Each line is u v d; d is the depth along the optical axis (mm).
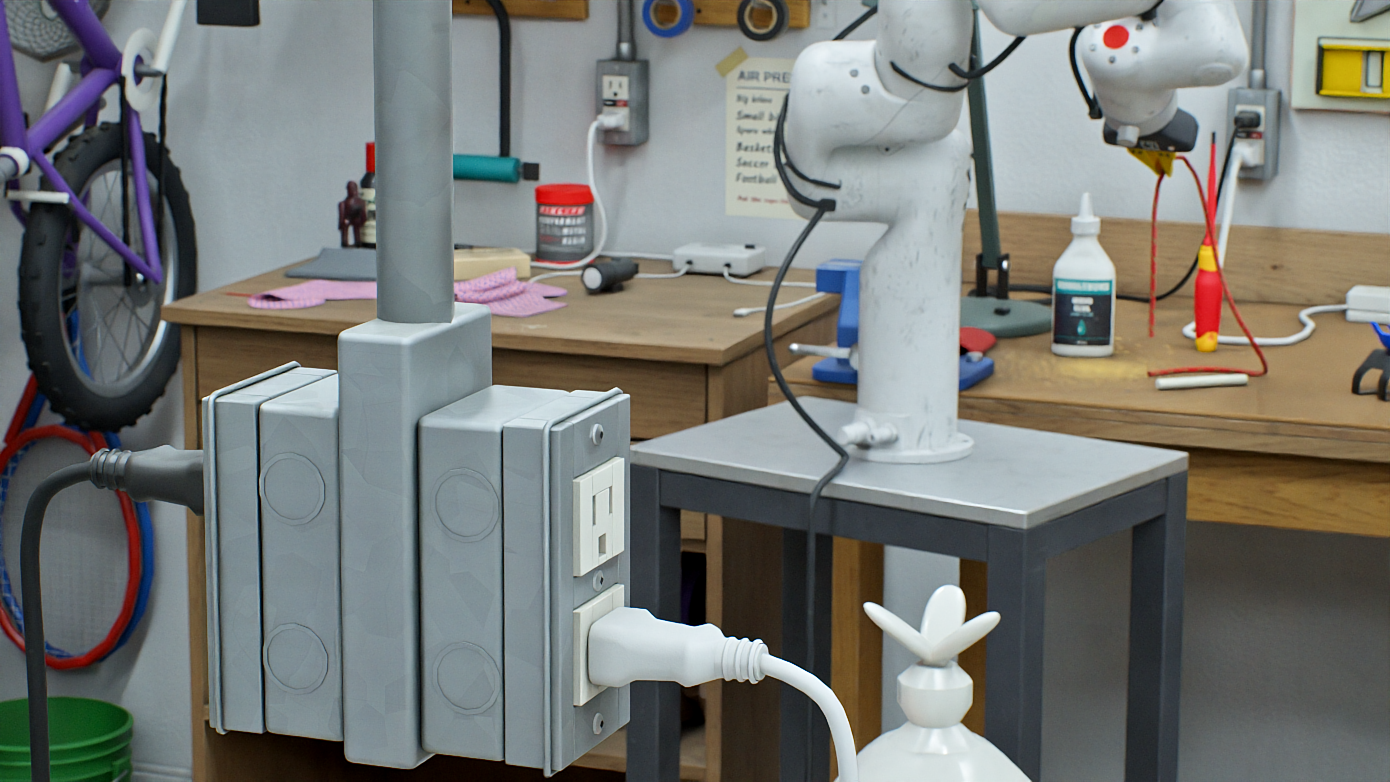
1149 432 3484
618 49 4317
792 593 3534
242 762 4239
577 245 4291
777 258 4320
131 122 4394
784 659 3554
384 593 1010
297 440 1014
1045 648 4287
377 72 1004
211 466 1024
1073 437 3345
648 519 3292
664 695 3329
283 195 4553
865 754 2207
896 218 3213
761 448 3290
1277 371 3664
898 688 2198
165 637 4744
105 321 4470
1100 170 4150
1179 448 3528
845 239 4283
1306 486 3487
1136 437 3490
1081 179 4161
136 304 4413
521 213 4434
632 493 3298
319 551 1018
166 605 4734
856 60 3108
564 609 996
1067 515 3107
